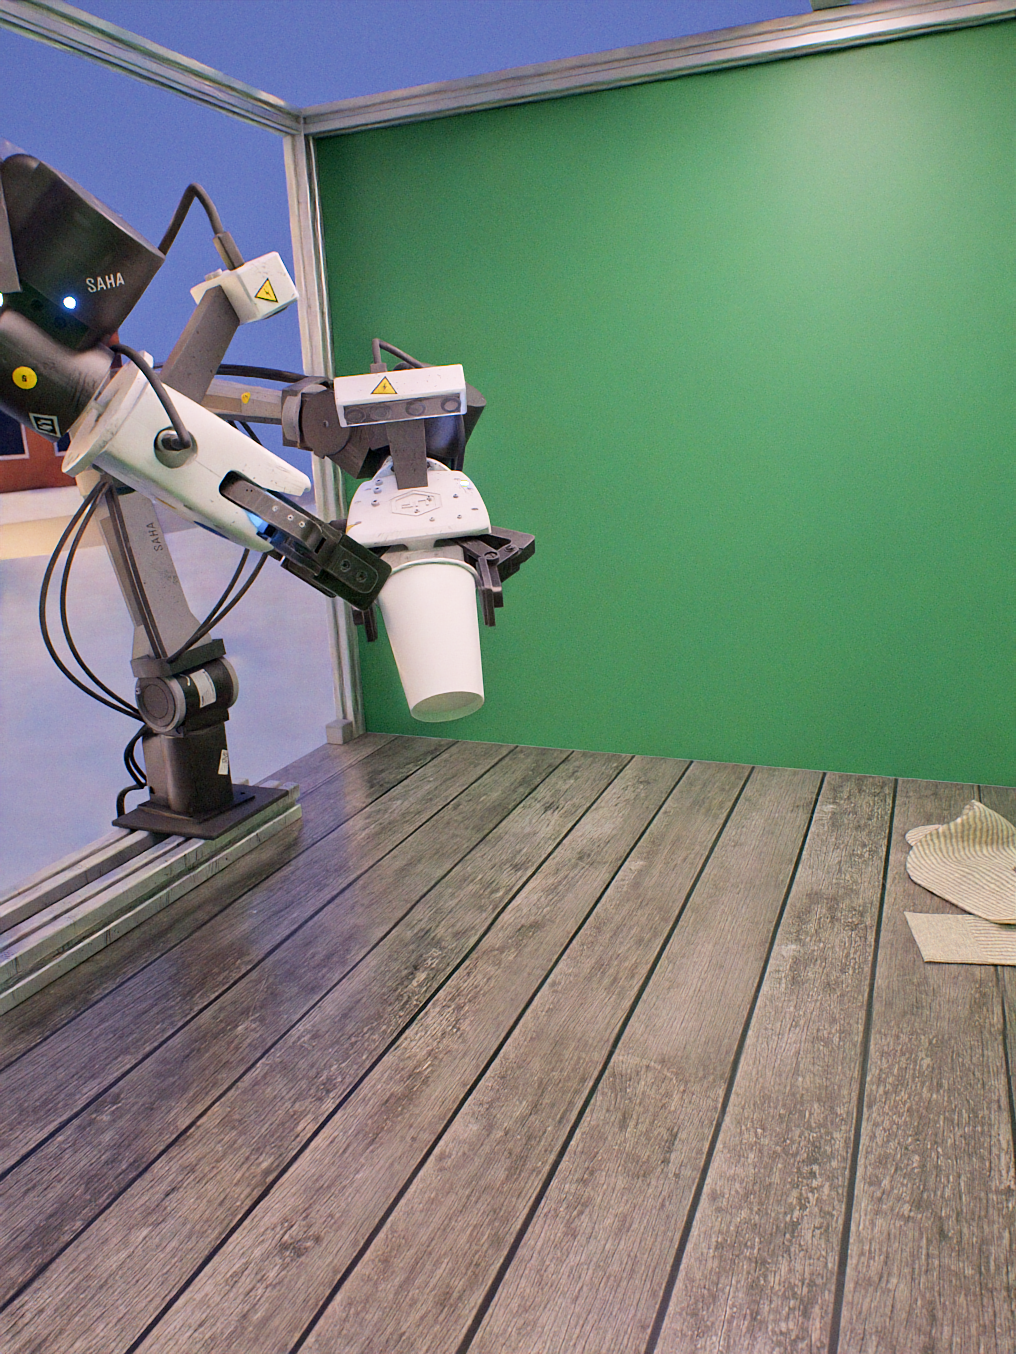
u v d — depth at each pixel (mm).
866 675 1153
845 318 1071
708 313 1122
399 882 964
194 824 1006
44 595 914
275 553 615
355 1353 479
